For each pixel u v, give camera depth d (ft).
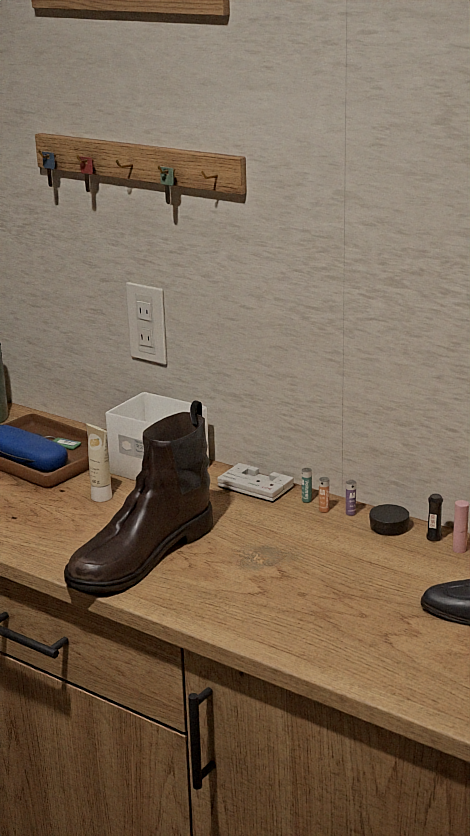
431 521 5.260
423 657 4.502
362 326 5.322
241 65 5.233
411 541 5.298
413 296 5.120
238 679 4.686
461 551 5.191
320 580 5.021
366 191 5.082
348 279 5.282
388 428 5.426
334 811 4.620
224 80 5.310
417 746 4.259
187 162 5.523
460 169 4.800
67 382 6.566
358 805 4.533
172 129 5.568
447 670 4.424
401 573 5.055
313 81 5.053
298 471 5.820
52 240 6.266
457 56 4.650
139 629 4.855
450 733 4.098
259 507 5.629
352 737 4.431
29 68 5.956
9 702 5.662
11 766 5.837
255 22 5.120
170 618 4.791
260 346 5.697
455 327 5.053
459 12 4.588
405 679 4.381
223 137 5.416
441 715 4.187
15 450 6.004
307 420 5.682
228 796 4.959
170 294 5.916
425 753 4.249
